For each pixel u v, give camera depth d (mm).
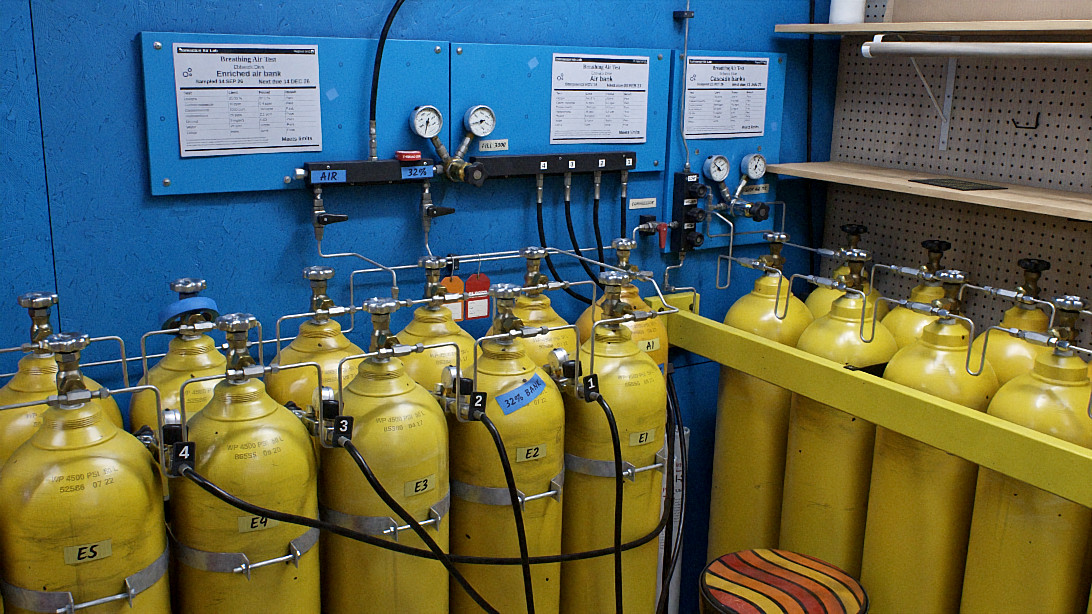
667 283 2621
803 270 2947
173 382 1806
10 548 1442
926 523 2100
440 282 2312
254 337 2104
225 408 1592
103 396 1430
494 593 1880
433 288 2085
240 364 1576
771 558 2198
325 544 1759
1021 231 2426
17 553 1437
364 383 1727
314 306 1973
